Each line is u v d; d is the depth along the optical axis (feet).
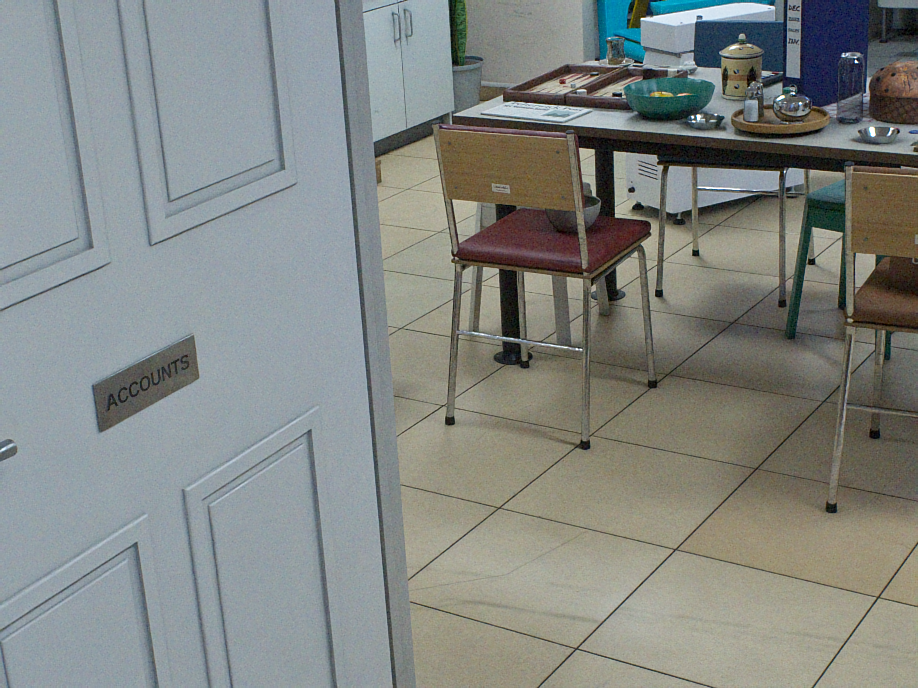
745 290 16.569
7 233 5.419
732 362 14.708
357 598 7.752
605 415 13.727
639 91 13.948
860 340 15.048
